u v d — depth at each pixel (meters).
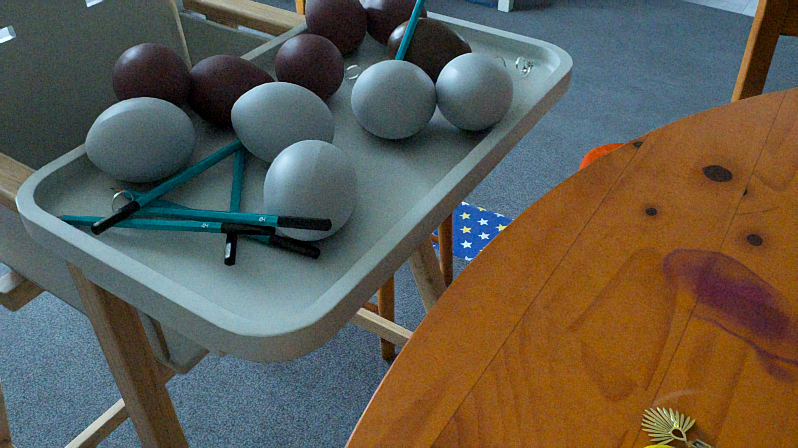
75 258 0.463
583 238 0.463
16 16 0.706
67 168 0.526
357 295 0.431
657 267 0.441
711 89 2.207
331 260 0.471
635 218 0.479
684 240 0.461
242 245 0.482
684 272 0.437
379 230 0.495
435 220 0.495
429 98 0.556
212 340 0.413
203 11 0.849
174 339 0.657
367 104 0.541
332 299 0.414
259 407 1.272
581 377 0.374
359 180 0.541
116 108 0.504
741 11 2.704
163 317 0.472
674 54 2.399
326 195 0.450
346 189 0.462
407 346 0.391
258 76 0.578
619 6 2.724
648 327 0.402
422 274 0.945
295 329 0.396
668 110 2.102
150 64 0.529
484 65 0.549
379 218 0.505
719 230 0.469
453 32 0.635
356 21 0.677
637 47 2.439
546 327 0.402
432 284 0.952
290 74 0.594
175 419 0.623
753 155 0.540
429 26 0.627
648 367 0.379
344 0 0.674
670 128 0.570
